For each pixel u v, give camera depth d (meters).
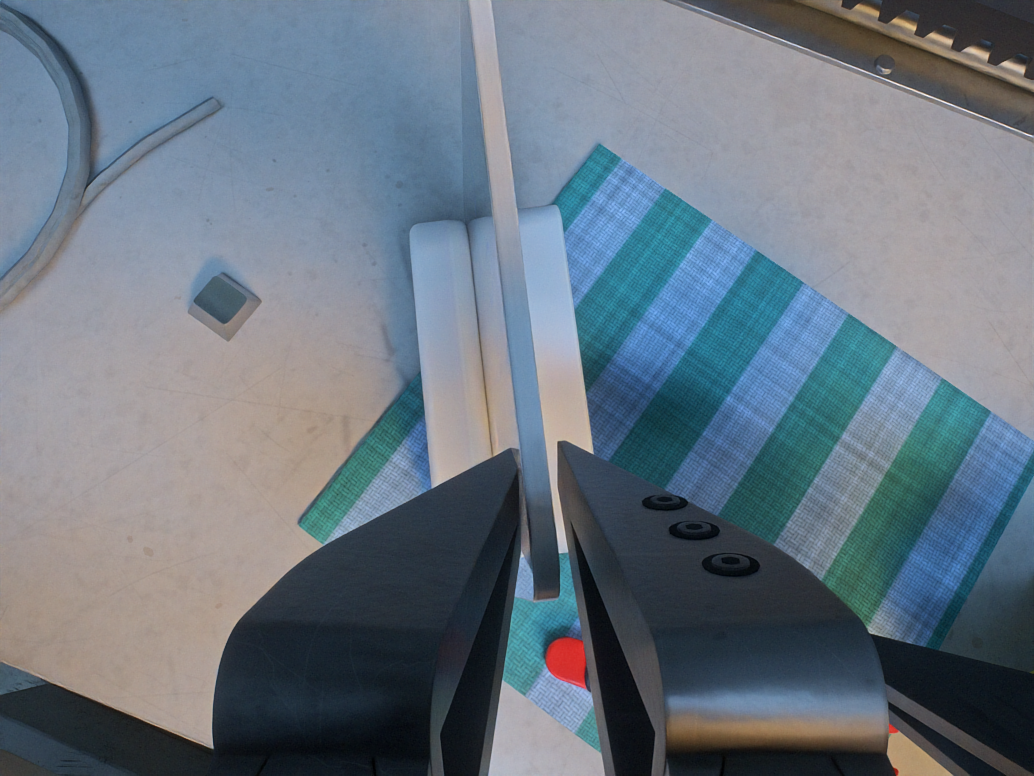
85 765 0.511
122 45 0.296
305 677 0.070
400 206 0.289
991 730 0.136
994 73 0.308
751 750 0.069
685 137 0.302
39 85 0.291
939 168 0.306
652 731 0.104
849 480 0.274
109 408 0.266
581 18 0.311
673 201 0.294
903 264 0.296
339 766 0.069
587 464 0.127
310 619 0.075
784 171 0.302
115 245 0.279
